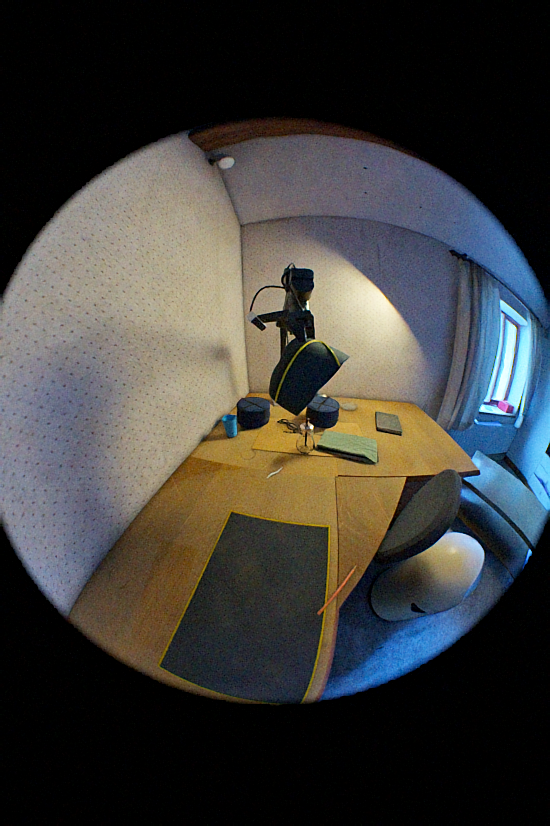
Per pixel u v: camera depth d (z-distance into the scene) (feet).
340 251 2.559
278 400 1.233
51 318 0.399
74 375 0.705
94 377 0.888
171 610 0.525
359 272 2.693
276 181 1.434
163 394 1.731
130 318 1.120
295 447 2.332
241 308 3.564
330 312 3.278
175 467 1.954
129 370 1.238
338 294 3.050
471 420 2.796
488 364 2.068
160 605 0.533
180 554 0.975
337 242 2.463
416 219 1.376
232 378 3.550
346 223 2.155
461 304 1.940
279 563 0.971
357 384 3.854
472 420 2.767
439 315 2.521
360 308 3.070
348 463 1.976
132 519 1.179
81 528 0.609
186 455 2.191
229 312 3.047
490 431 2.818
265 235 2.671
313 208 2.029
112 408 1.091
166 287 1.437
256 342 3.948
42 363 0.421
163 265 1.272
